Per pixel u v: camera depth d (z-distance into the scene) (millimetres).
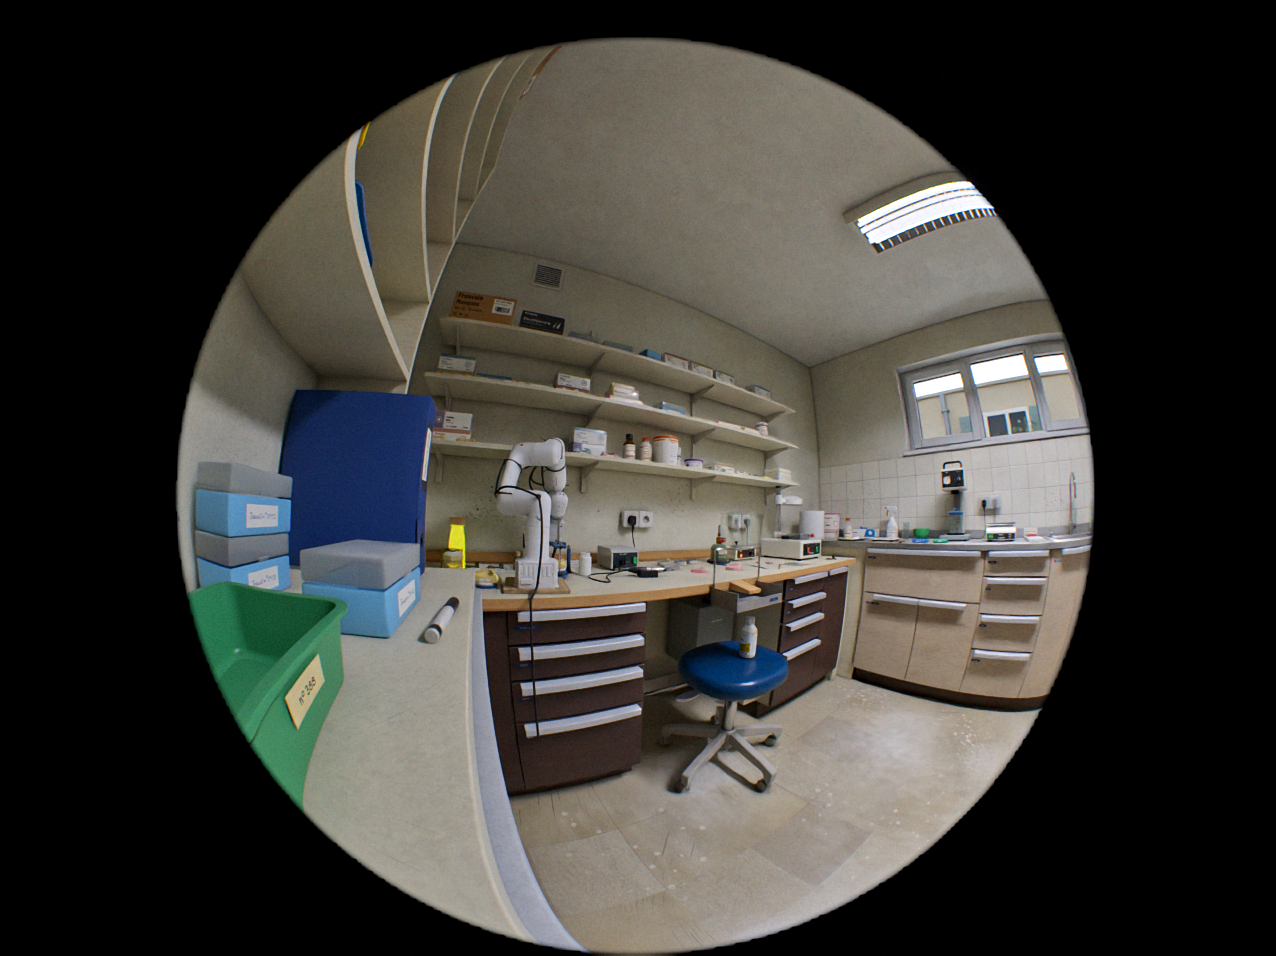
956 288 1015
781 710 1337
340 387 454
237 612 86
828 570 1450
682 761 1019
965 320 1198
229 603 80
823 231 1071
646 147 766
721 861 484
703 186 959
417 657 194
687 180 934
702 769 959
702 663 1036
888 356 1855
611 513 1572
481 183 576
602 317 1603
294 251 124
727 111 531
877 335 1836
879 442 1984
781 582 1313
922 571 1234
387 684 145
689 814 715
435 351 1196
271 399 272
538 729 705
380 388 499
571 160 824
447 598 369
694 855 524
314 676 83
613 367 1529
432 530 1178
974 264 733
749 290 1677
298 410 342
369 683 138
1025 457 924
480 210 1031
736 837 580
